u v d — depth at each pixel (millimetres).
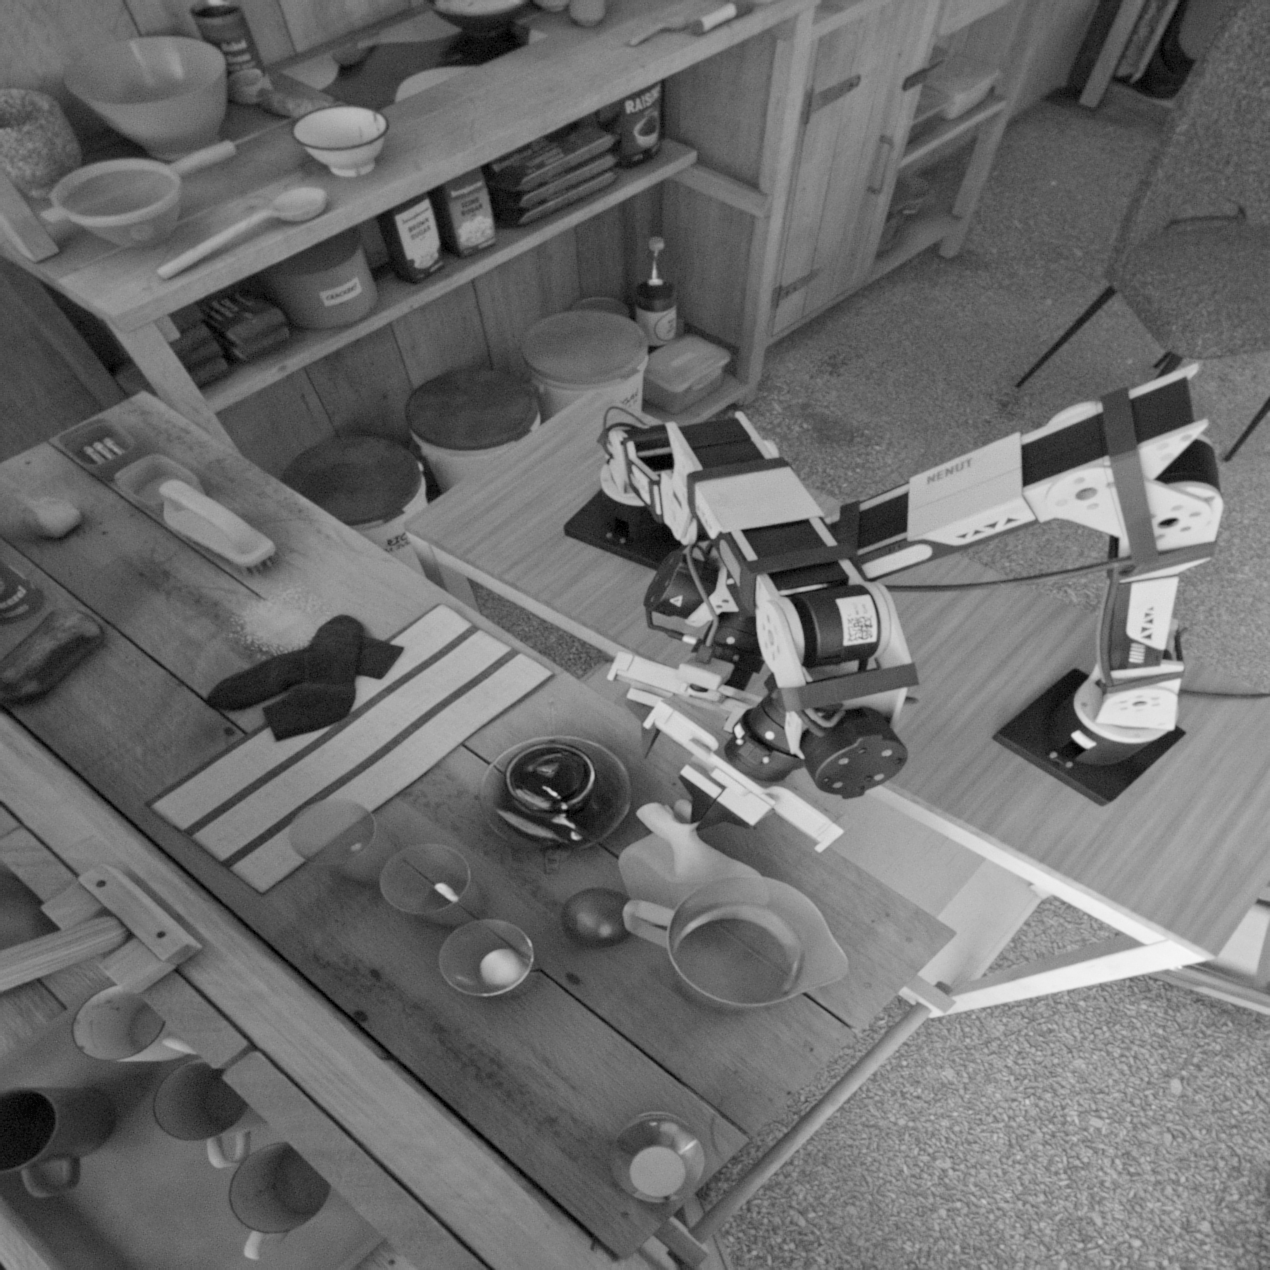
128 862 540
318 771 853
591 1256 490
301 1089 483
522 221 1617
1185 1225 1400
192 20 1211
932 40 1768
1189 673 889
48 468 1048
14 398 1417
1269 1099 1485
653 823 709
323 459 1704
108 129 1230
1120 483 475
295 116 1219
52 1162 746
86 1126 759
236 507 1016
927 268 2512
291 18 1288
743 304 2086
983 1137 1463
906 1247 1390
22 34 1104
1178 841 806
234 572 972
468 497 1009
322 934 782
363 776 850
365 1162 458
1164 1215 1407
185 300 1090
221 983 503
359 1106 472
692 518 642
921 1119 1476
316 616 943
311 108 1189
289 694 876
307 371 1752
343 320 1505
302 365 1500
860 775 515
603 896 727
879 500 583
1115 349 2347
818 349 2360
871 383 2297
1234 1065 1511
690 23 1348
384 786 843
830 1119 1478
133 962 491
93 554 986
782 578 505
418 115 1239
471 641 920
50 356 1406
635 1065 727
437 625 925
